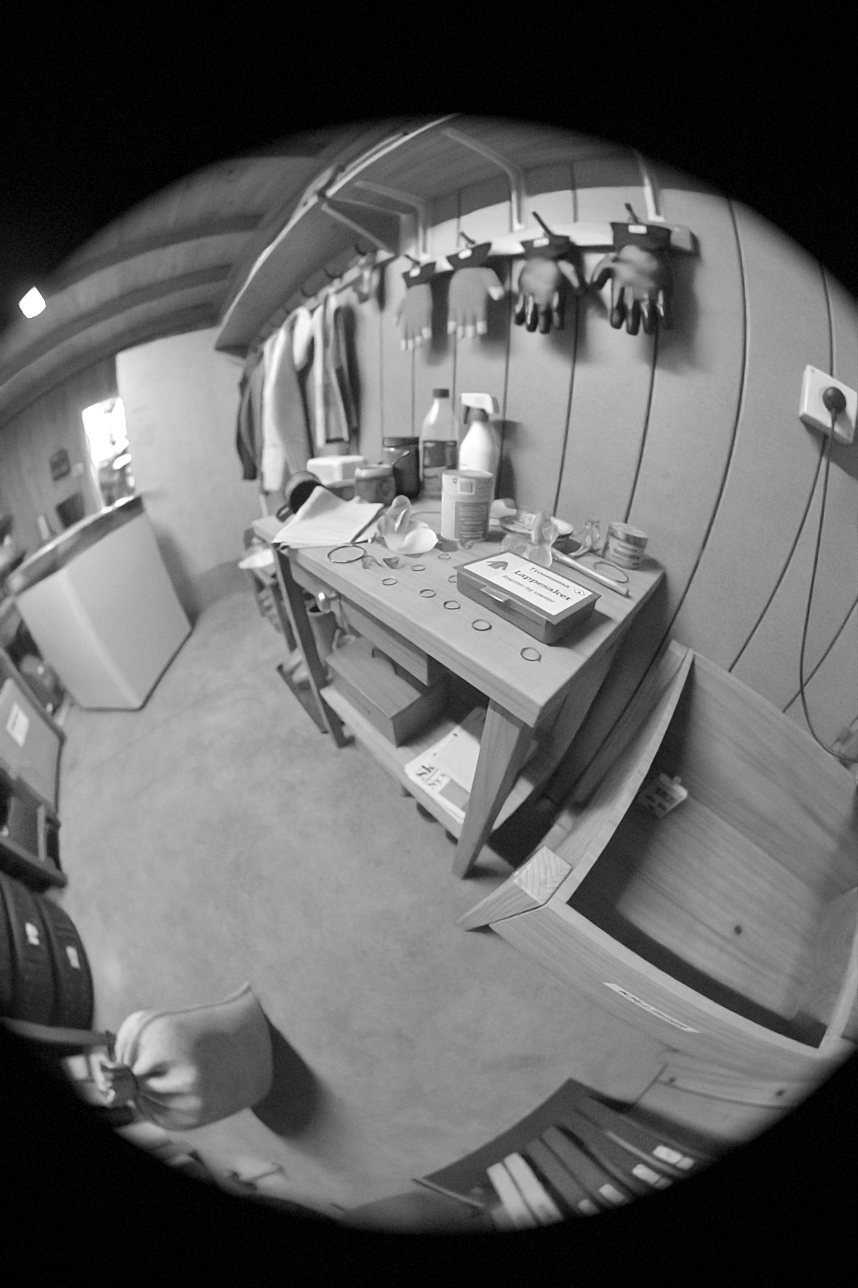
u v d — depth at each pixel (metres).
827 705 0.274
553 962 0.289
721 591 0.392
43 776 0.674
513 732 0.310
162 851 0.770
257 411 1.043
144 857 0.729
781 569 0.287
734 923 0.318
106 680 1.049
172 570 1.642
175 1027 0.190
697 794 0.536
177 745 1.119
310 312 0.615
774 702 0.370
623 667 0.620
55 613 0.731
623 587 0.352
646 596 0.391
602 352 0.307
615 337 0.272
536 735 0.852
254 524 0.598
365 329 0.565
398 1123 0.232
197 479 1.447
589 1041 0.418
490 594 0.286
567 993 0.554
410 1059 0.419
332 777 1.091
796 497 0.214
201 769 1.052
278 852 0.864
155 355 0.685
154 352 0.664
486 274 0.267
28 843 0.388
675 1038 0.154
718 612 0.411
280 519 0.557
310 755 1.153
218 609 1.946
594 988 0.241
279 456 0.998
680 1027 0.133
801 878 0.313
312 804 1.006
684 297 0.136
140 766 1.007
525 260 0.216
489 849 0.917
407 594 0.338
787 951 0.208
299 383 0.908
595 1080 0.301
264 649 1.613
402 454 0.563
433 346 0.498
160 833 0.818
